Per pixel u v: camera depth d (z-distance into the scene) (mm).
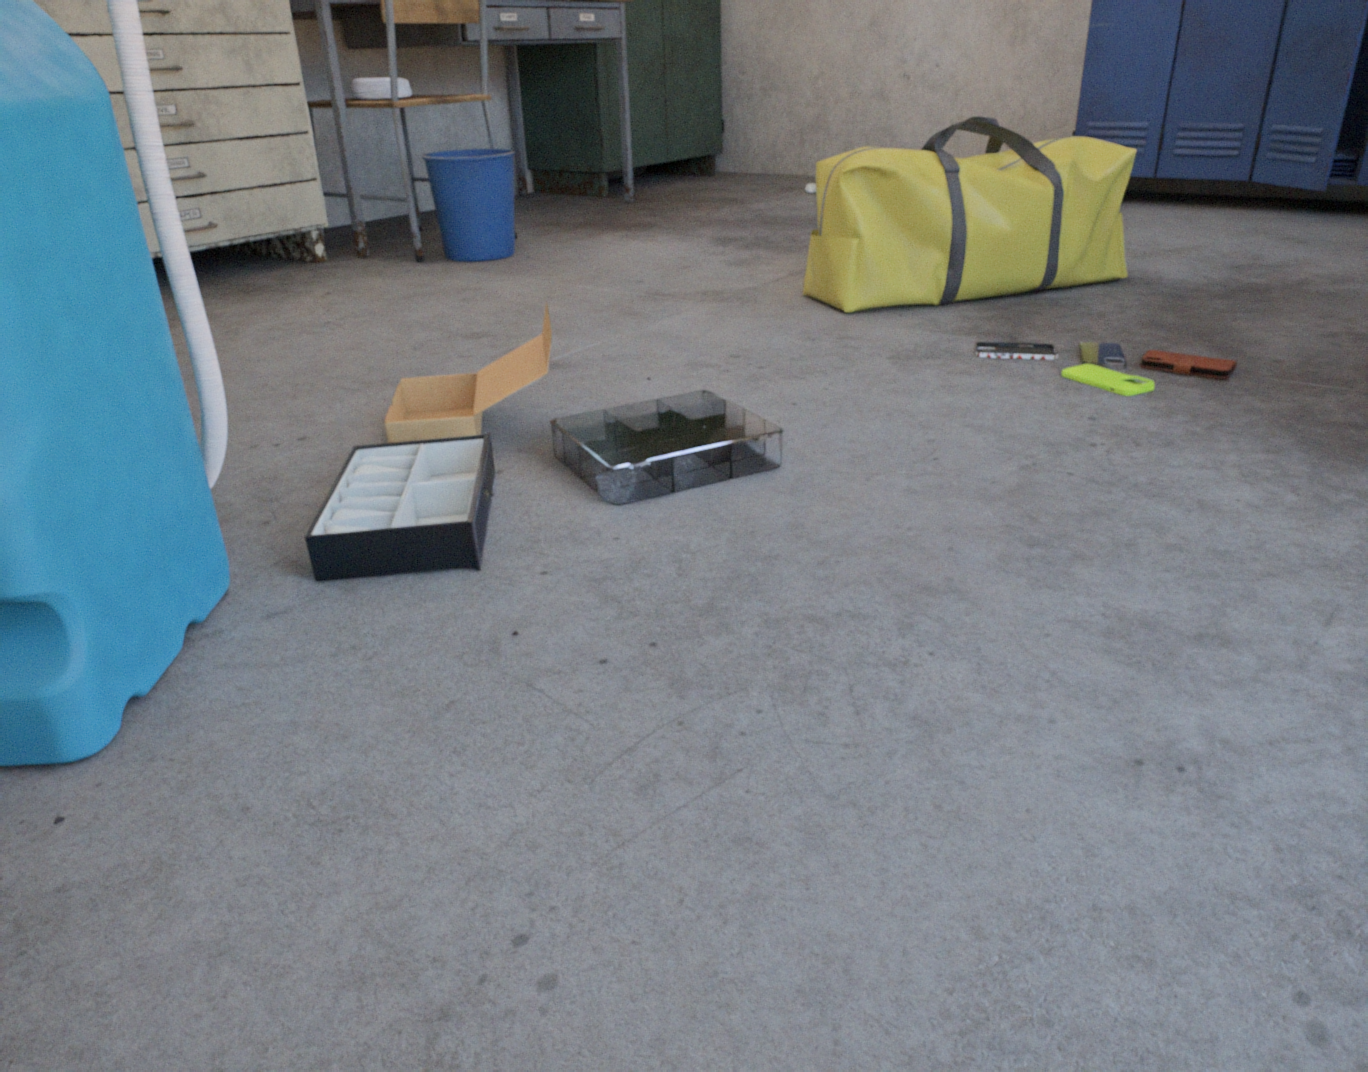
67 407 857
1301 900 707
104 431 912
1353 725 883
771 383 1833
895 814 798
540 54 4178
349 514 1234
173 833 803
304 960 685
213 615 1120
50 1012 654
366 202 3833
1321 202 3563
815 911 711
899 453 1501
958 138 4303
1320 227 3113
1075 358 1919
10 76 834
